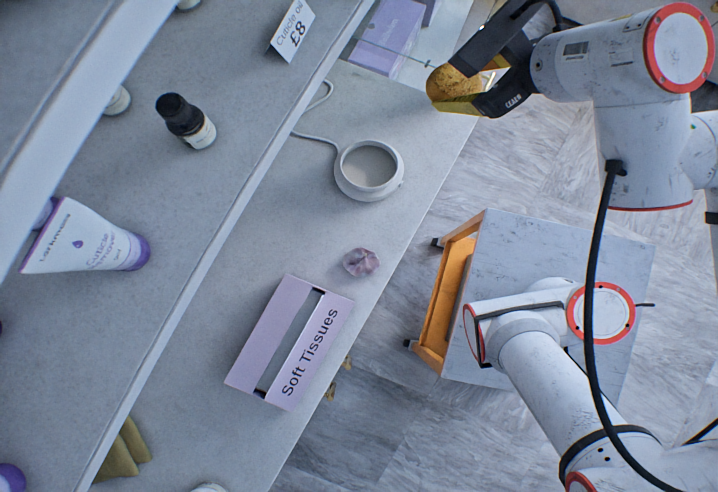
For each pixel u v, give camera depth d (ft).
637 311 3.405
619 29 1.286
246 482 2.810
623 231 5.604
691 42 1.254
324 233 2.946
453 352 3.377
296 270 2.926
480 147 5.687
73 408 1.440
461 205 5.624
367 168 2.889
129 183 1.504
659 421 5.403
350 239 2.943
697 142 1.350
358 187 2.736
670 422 5.402
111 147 1.515
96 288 1.474
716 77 5.449
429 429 5.395
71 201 1.077
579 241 3.450
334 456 5.365
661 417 5.407
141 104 1.528
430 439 5.385
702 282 5.552
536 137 5.702
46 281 1.476
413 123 3.009
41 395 1.443
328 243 2.941
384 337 5.487
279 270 2.925
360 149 2.899
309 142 2.996
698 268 5.567
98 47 0.601
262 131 1.520
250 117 1.524
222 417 2.845
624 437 1.722
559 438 1.940
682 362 5.466
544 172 5.664
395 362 5.463
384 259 2.933
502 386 3.357
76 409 1.440
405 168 2.983
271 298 2.682
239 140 1.517
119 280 1.477
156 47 1.546
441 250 5.577
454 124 3.010
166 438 2.832
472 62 1.628
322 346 2.659
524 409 5.417
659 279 5.554
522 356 2.412
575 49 1.422
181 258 1.484
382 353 5.471
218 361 2.876
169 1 0.680
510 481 5.341
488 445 5.379
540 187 5.647
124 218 1.494
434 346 4.769
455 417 5.408
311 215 2.956
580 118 5.727
